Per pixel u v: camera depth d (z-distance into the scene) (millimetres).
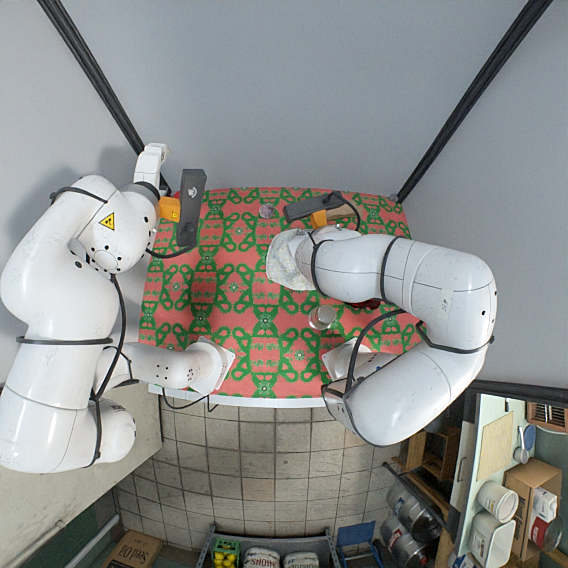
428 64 229
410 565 506
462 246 437
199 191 239
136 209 188
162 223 724
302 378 576
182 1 144
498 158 253
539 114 135
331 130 494
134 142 444
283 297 644
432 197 547
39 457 58
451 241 484
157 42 205
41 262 89
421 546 536
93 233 147
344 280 219
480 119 262
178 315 625
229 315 627
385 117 413
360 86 336
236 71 312
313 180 723
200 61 272
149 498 934
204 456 1108
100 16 125
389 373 163
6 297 71
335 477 1062
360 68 287
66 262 112
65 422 84
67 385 96
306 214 365
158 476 1017
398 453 1095
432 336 161
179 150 547
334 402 234
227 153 589
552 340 169
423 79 268
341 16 180
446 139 397
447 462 699
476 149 309
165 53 234
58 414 81
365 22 183
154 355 330
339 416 214
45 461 60
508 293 282
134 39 185
